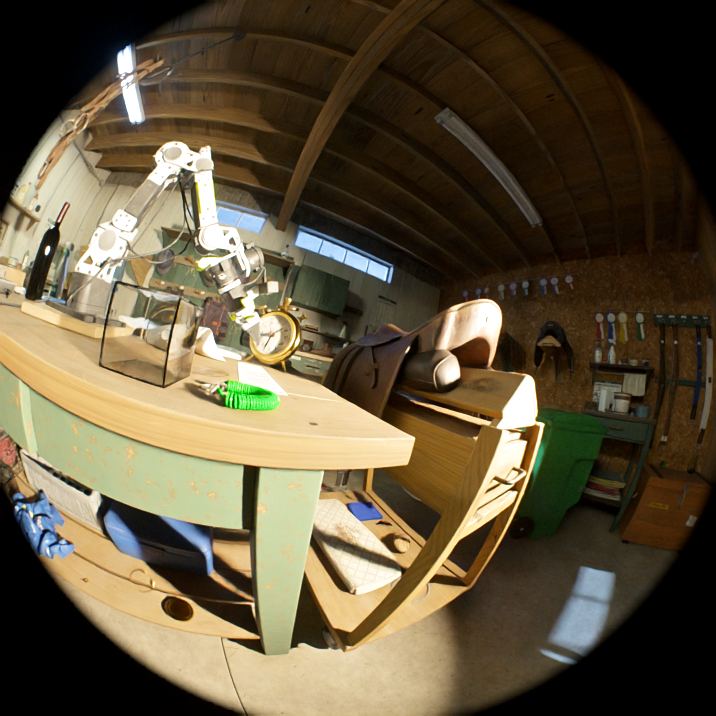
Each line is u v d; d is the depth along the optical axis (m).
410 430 0.434
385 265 2.979
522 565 0.518
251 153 1.271
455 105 0.701
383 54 0.318
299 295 2.151
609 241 1.020
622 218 0.681
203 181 0.299
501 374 0.382
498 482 0.328
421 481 0.367
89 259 0.963
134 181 1.163
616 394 0.831
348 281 2.396
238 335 2.075
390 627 0.247
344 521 0.710
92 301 0.181
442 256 2.772
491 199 1.468
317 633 0.260
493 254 2.203
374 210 2.161
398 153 1.295
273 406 0.173
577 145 0.477
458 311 0.438
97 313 0.200
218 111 0.743
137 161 0.902
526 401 0.344
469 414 0.632
